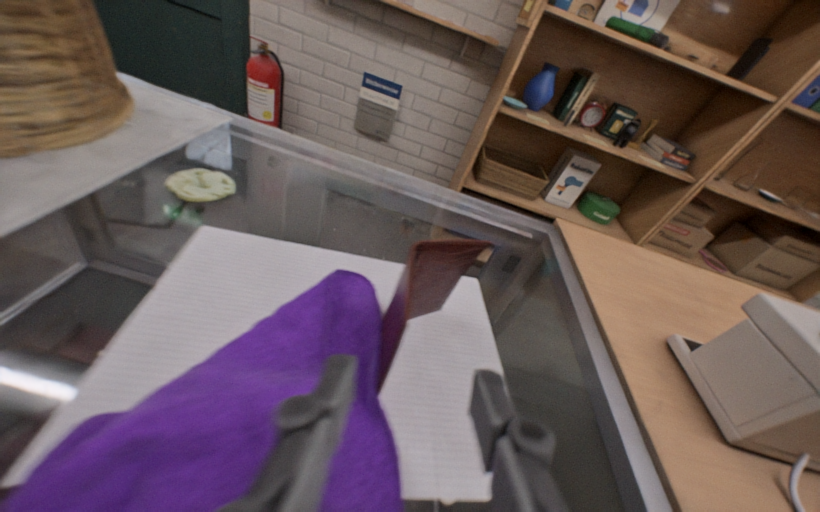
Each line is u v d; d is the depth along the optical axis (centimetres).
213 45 170.1
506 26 145.1
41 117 30.8
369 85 164.8
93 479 14.0
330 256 33.0
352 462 19.6
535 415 46.5
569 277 45.1
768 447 29.0
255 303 26.4
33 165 30.3
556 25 140.3
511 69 124.9
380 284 32.1
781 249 164.2
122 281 77.7
